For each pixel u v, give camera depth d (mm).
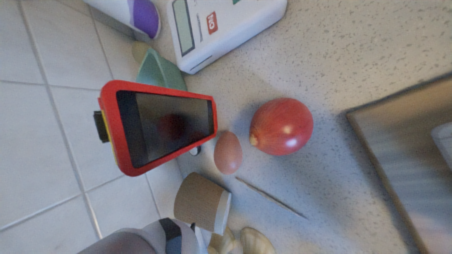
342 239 148
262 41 157
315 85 134
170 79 210
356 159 127
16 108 156
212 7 147
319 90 133
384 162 108
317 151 145
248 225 235
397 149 102
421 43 92
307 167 155
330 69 125
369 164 122
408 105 95
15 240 132
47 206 154
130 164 90
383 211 122
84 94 217
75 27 235
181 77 247
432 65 92
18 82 163
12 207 136
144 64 231
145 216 242
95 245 54
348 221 141
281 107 107
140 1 224
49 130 173
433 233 100
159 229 87
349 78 118
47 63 190
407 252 118
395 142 102
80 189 181
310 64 133
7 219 132
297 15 131
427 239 102
